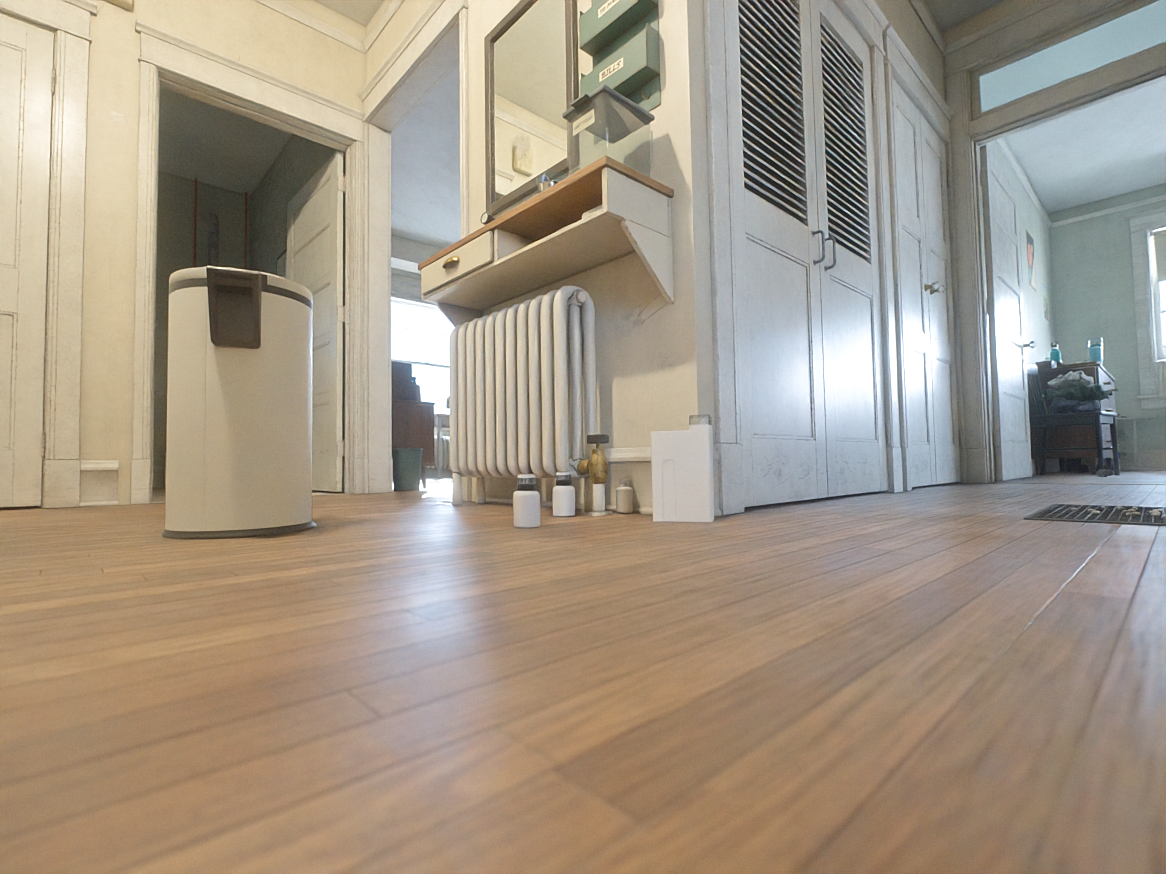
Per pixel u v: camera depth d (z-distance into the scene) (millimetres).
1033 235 5324
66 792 259
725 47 1670
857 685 369
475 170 2394
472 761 282
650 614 550
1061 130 4476
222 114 4115
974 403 3254
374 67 3215
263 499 1251
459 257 1938
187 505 1208
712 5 1635
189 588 703
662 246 1573
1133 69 2779
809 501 2026
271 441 1269
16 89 2302
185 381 1222
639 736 305
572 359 1722
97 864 211
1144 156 4879
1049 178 5250
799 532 1158
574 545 1026
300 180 4210
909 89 2862
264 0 2939
